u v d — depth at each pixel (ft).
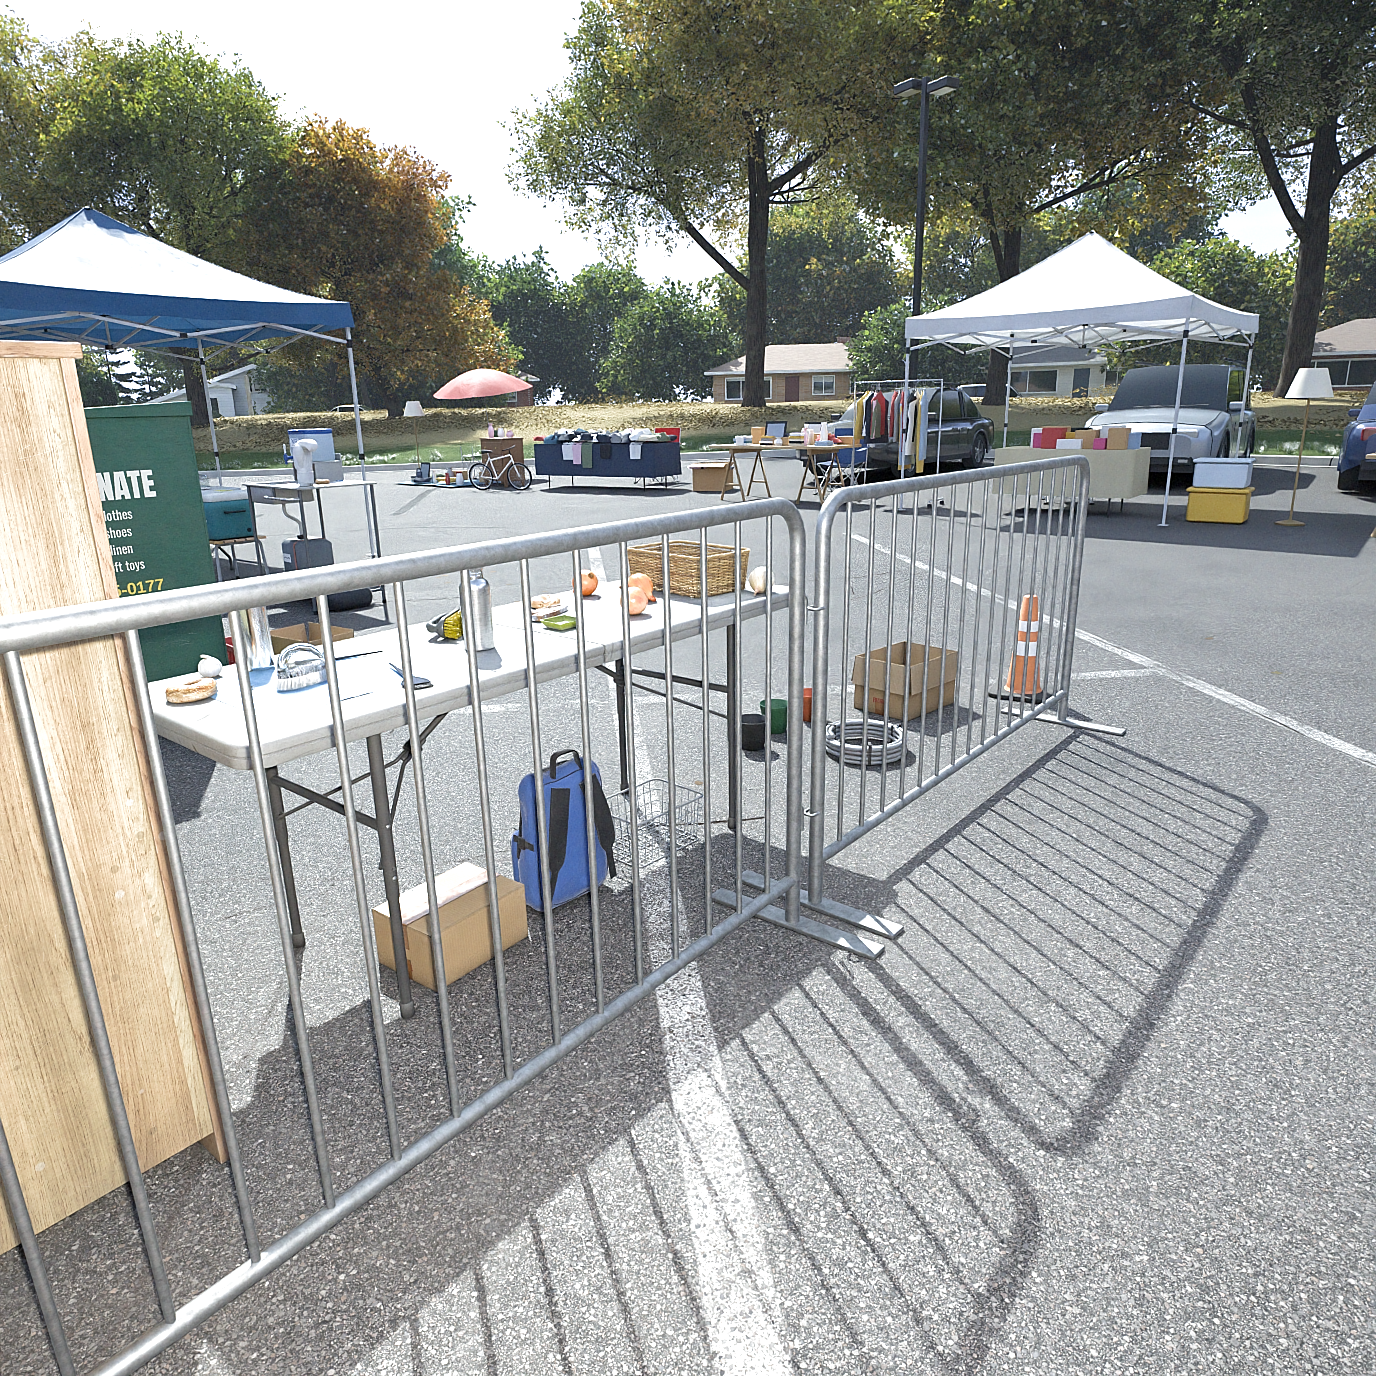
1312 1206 5.000
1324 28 76.031
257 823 10.139
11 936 4.428
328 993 7.101
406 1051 6.431
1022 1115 5.720
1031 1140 5.521
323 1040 6.561
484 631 7.336
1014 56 76.756
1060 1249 4.794
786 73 85.303
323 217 102.224
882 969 7.257
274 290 27.295
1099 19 79.510
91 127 94.708
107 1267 4.797
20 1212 3.429
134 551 12.539
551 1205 5.145
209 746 5.538
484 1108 5.267
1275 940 7.502
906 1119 5.714
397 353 111.110
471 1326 4.458
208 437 101.932
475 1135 5.662
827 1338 4.362
